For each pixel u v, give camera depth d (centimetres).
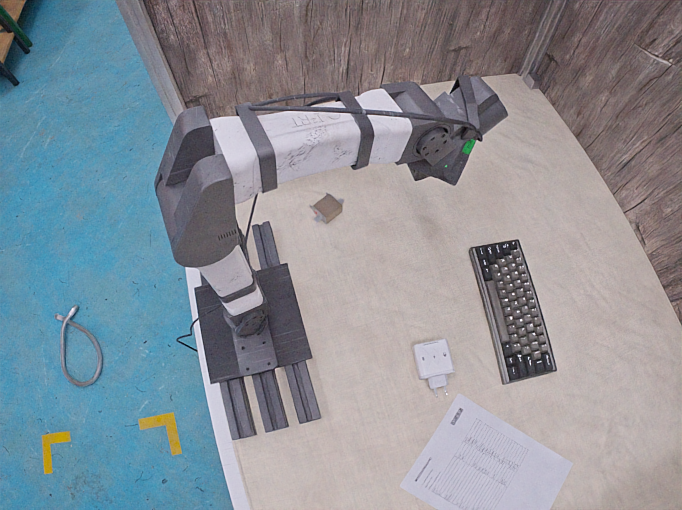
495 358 70.4
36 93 221.2
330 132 32.2
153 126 198.4
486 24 86.0
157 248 165.8
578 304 74.6
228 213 30.9
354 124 33.2
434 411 66.6
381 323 73.9
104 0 274.9
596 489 57.9
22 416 130.9
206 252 34.3
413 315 74.5
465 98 38.6
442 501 59.3
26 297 155.0
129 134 196.6
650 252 77.7
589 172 89.8
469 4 79.3
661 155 67.8
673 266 71.2
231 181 27.7
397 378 69.3
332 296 76.3
